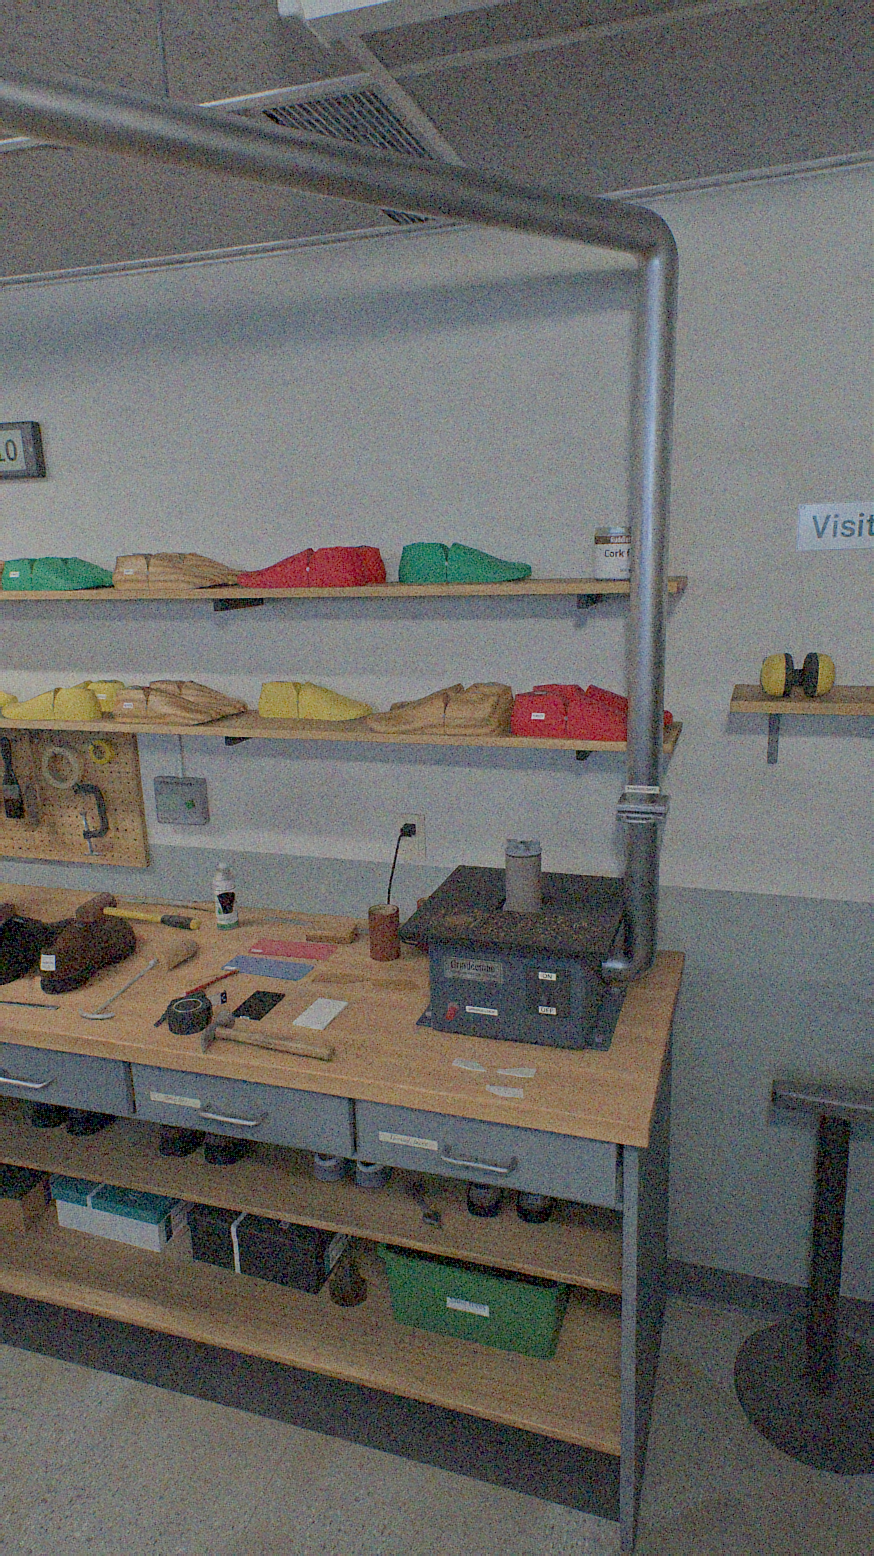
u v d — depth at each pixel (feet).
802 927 6.847
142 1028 6.269
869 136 5.266
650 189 5.849
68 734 8.428
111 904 8.156
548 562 6.810
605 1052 5.792
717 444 6.286
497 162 5.378
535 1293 6.374
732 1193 7.507
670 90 4.609
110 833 8.538
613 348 6.351
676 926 7.141
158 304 7.291
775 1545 5.999
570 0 3.820
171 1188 6.998
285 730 6.915
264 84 4.408
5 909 8.192
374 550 6.956
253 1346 6.775
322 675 7.583
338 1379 6.619
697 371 6.225
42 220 6.120
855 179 5.731
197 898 8.485
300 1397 6.771
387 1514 6.233
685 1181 7.612
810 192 5.814
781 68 4.451
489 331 6.574
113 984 6.916
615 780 7.027
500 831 7.412
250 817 8.110
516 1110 5.297
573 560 6.751
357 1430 6.670
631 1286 5.516
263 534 7.460
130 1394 7.158
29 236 6.422
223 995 6.488
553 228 4.693
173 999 6.332
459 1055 5.795
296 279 6.913
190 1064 5.965
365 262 6.731
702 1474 6.432
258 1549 6.058
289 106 4.609
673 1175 7.633
